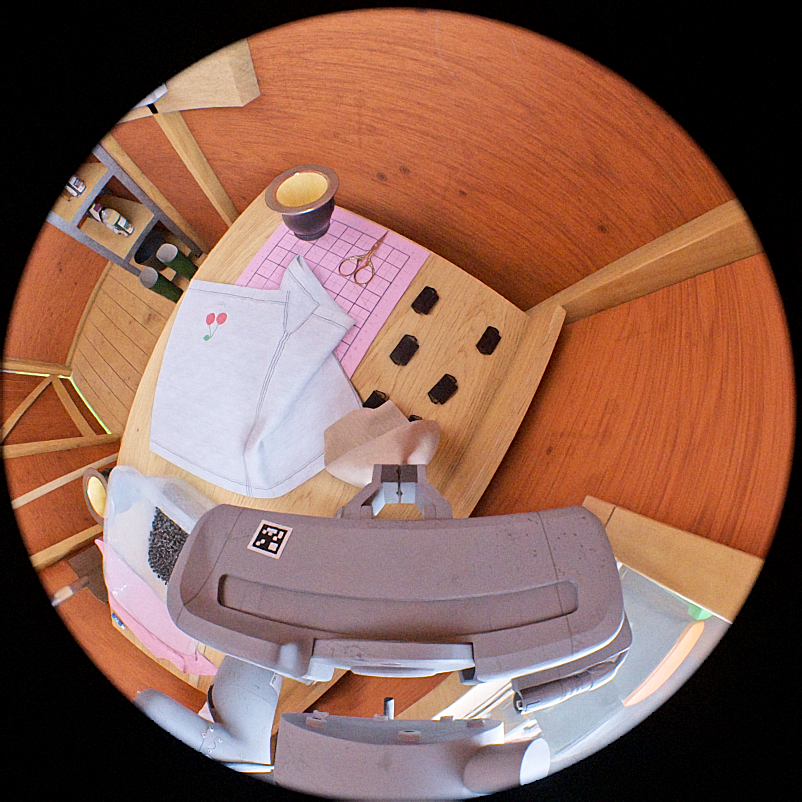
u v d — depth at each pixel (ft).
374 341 1.145
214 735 0.261
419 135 0.707
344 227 1.120
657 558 0.267
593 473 0.662
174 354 1.020
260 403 1.027
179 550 0.988
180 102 0.435
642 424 0.555
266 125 0.797
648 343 0.625
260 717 0.470
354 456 0.807
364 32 0.247
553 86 0.280
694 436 0.369
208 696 0.464
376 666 0.204
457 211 1.065
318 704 1.025
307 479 1.100
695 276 0.437
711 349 0.364
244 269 1.066
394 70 0.414
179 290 3.123
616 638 0.193
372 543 0.342
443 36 0.231
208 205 1.983
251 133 0.866
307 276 1.033
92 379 3.302
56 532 1.036
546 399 1.115
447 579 0.292
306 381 1.056
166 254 2.634
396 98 0.547
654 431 0.503
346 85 0.515
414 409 1.164
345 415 1.094
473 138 0.628
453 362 1.183
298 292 1.050
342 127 0.764
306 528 0.359
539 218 0.842
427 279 1.172
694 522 0.284
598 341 0.908
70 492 1.624
